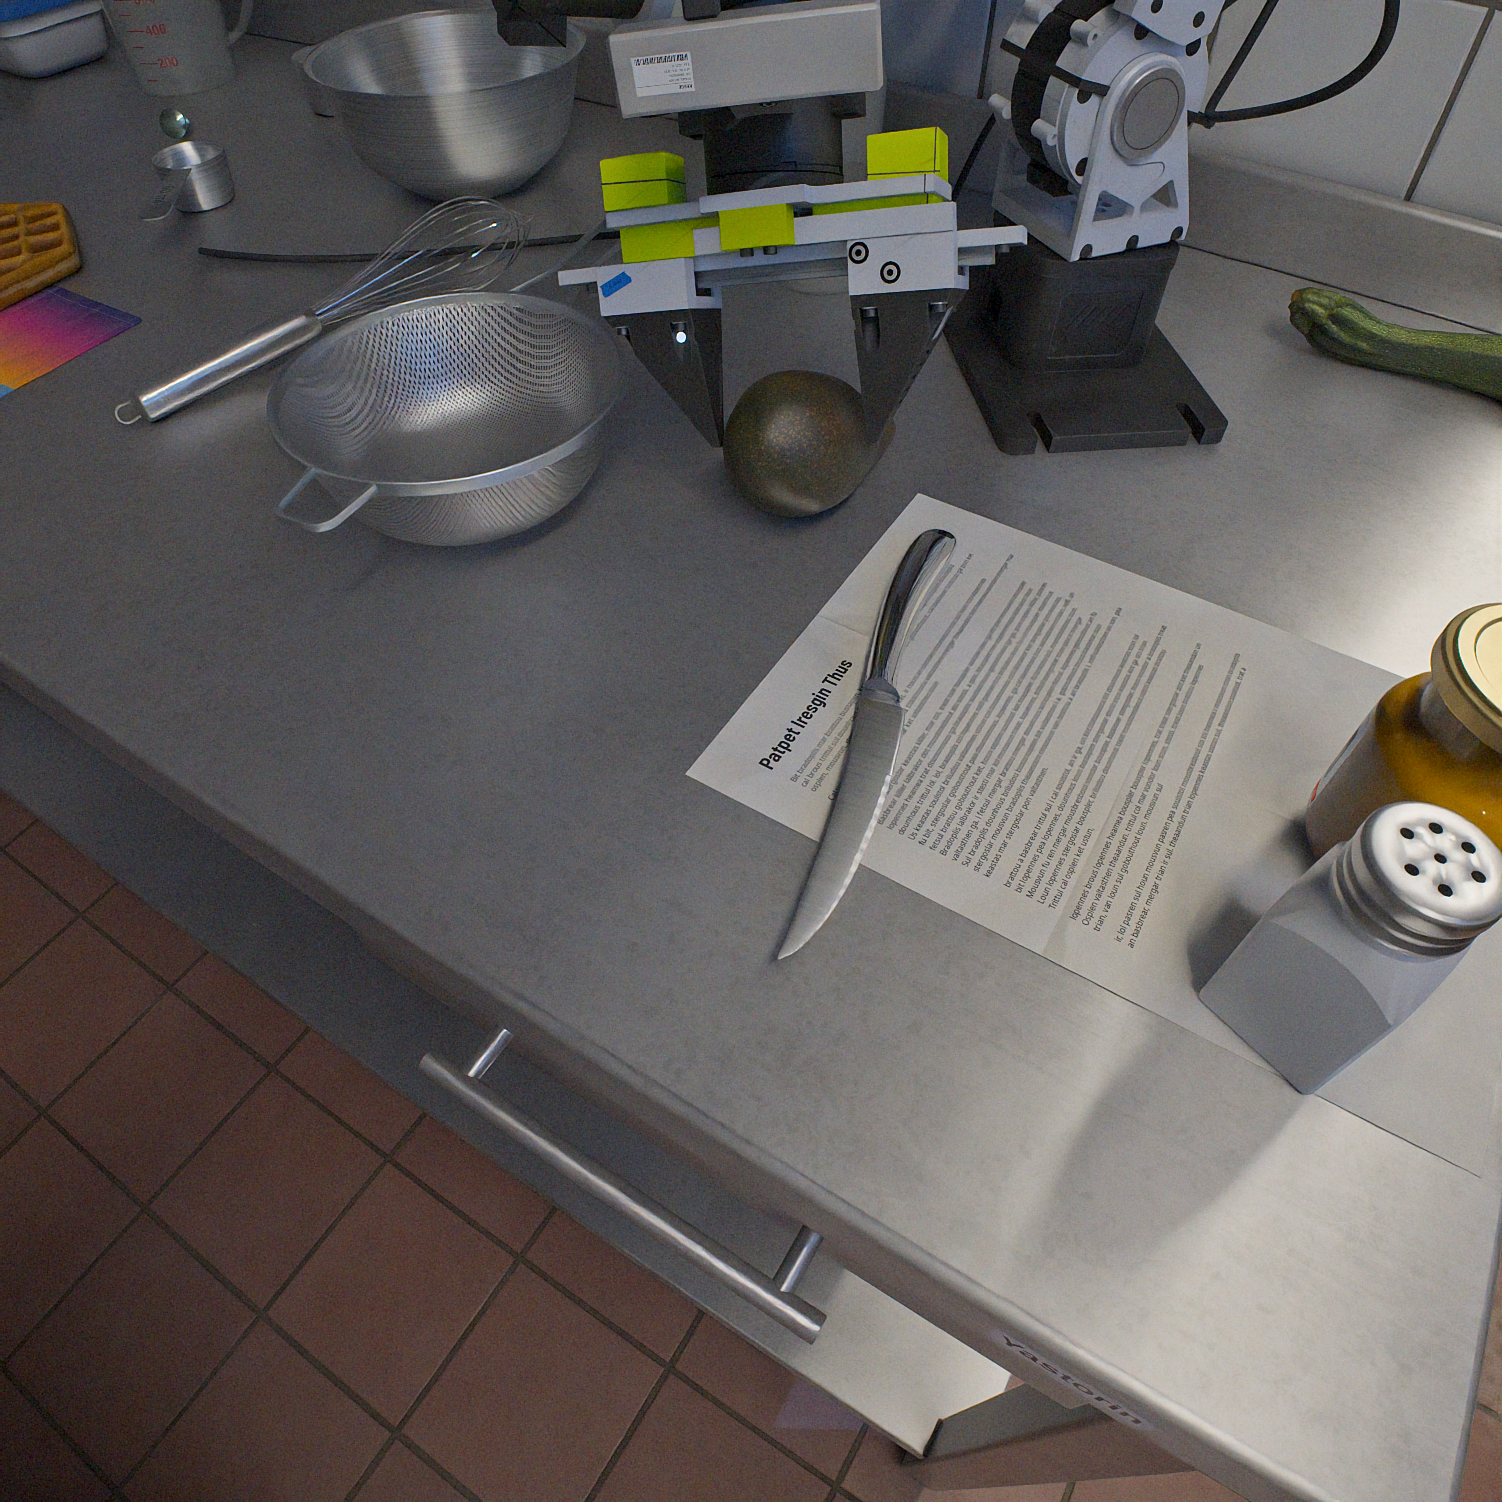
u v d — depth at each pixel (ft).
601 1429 3.177
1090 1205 0.946
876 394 1.374
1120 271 1.671
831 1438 3.163
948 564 1.500
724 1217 2.997
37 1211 3.574
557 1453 3.133
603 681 1.375
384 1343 3.329
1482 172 1.876
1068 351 1.790
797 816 1.232
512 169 2.259
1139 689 1.366
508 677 1.380
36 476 1.684
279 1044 4.005
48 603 1.479
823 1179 0.963
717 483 1.658
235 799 1.248
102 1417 3.161
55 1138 3.747
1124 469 1.686
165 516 1.609
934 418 1.779
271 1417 3.180
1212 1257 0.914
